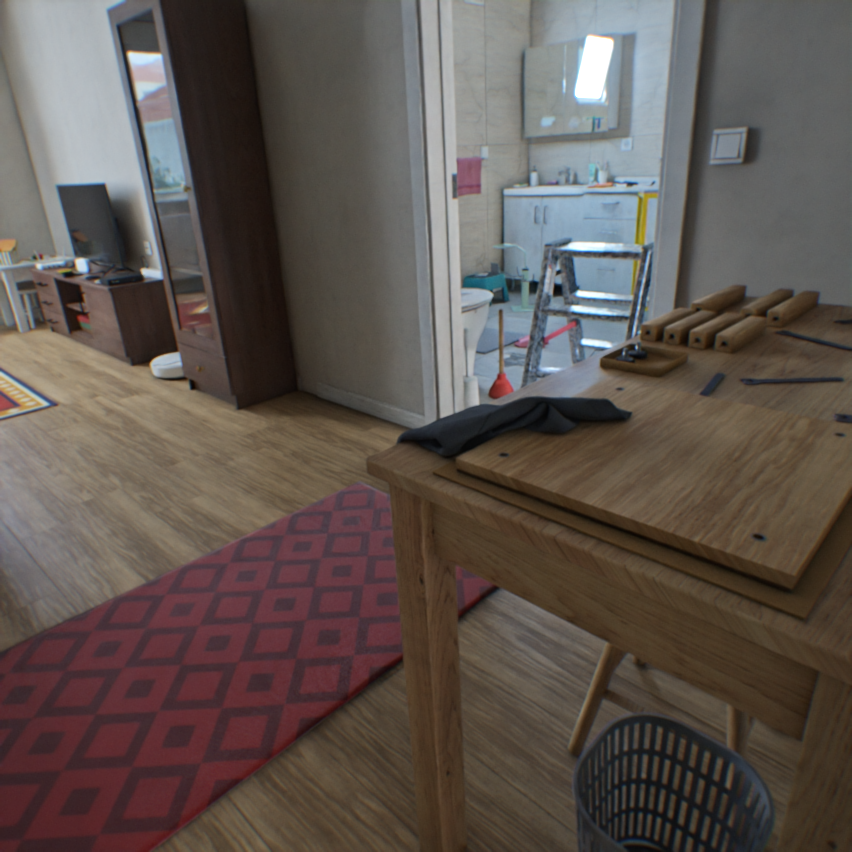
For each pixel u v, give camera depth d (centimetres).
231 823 116.2
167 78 263.0
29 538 213.2
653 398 88.2
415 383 274.7
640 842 108.9
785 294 140.1
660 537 58.1
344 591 177.2
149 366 399.5
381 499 224.1
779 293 140.9
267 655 155.4
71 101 434.2
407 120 231.9
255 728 134.9
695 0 154.9
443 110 229.0
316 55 254.3
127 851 111.6
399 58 225.6
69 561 199.0
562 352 381.8
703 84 160.6
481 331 328.9
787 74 147.7
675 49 161.4
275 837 113.3
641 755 102.5
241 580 184.4
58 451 280.8
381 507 219.0
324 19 245.1
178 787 122.8
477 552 76.5
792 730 54.4
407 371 276.0
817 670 51.1
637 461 70.6
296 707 139.5
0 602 181.4
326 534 205.2
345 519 213.3
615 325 434.6
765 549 54.1
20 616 175.0
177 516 221.8
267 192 301.6
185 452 272.7
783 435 74.9
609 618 65.0
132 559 198.3
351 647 156.3
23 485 251.0
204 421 305.7
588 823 84.3
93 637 164.6
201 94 269.2
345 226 274.6
